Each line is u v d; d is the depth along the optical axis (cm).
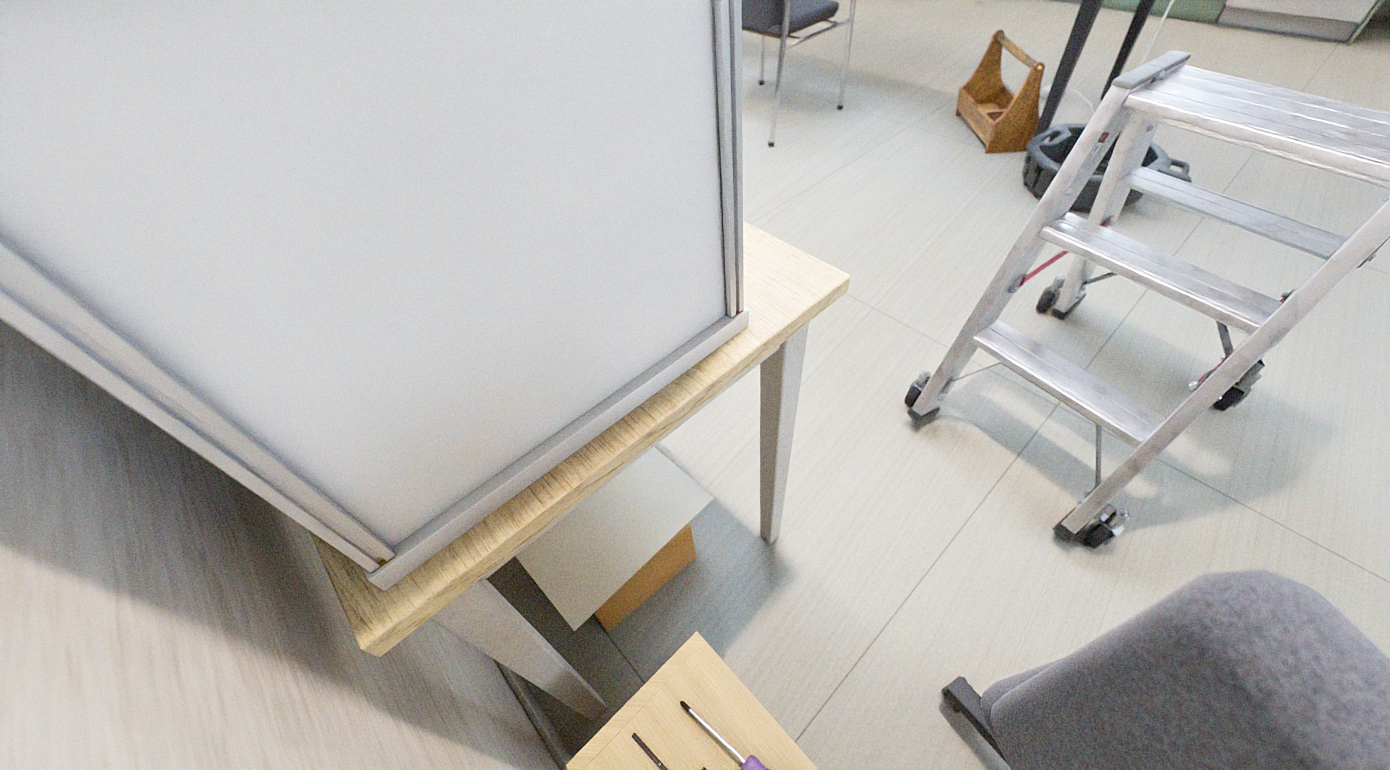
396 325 32.1
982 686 97.6
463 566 42.5
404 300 31.6
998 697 56.9
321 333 29.3
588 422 48.4
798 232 197.9
